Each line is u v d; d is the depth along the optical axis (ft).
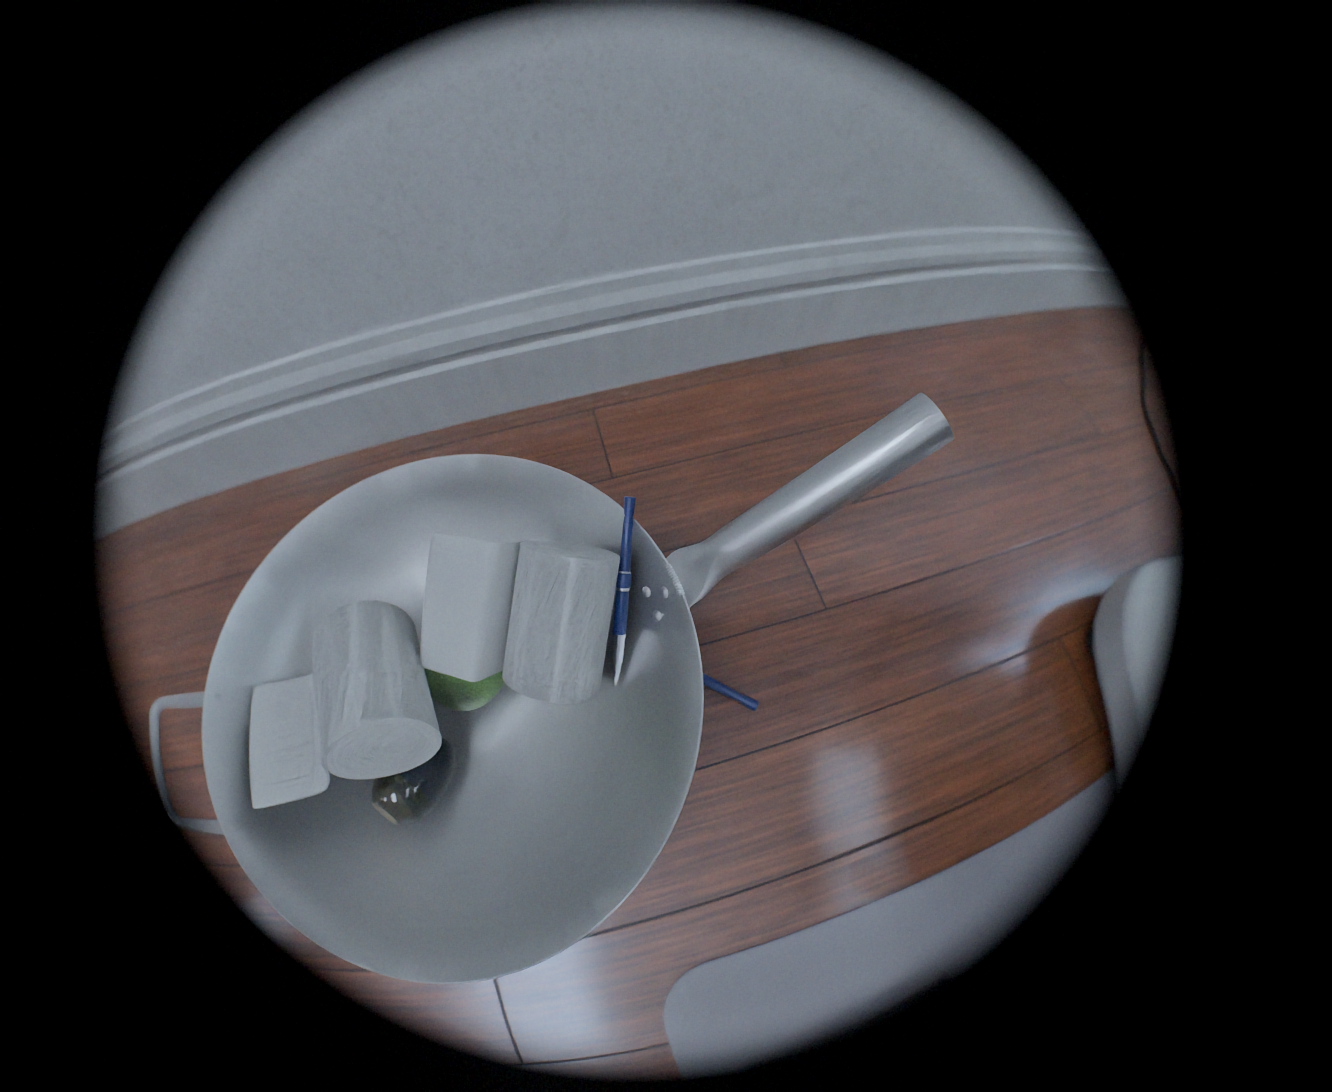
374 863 0.993
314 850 0.959
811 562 1.438
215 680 1.012
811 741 1.220
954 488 1.537
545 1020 0.950
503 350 1.488
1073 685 1.240
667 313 1.533
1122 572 1.383
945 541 1.454
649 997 0.974
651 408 1.711
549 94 0.925
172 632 1.383
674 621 1.088
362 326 1.307
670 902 1.068
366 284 1.200
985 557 1.426
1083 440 1.617
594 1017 0.954
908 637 1.329
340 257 1.112
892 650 1.314
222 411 1.335
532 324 1.423
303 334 1.265
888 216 1.417
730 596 1.398
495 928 0.870
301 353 1.310
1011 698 1.238
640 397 1.734
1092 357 1.815
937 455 1.595
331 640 1.008
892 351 1.813
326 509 1.202
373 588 1.311
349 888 0.920
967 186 1.348
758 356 1.809
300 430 1.507
